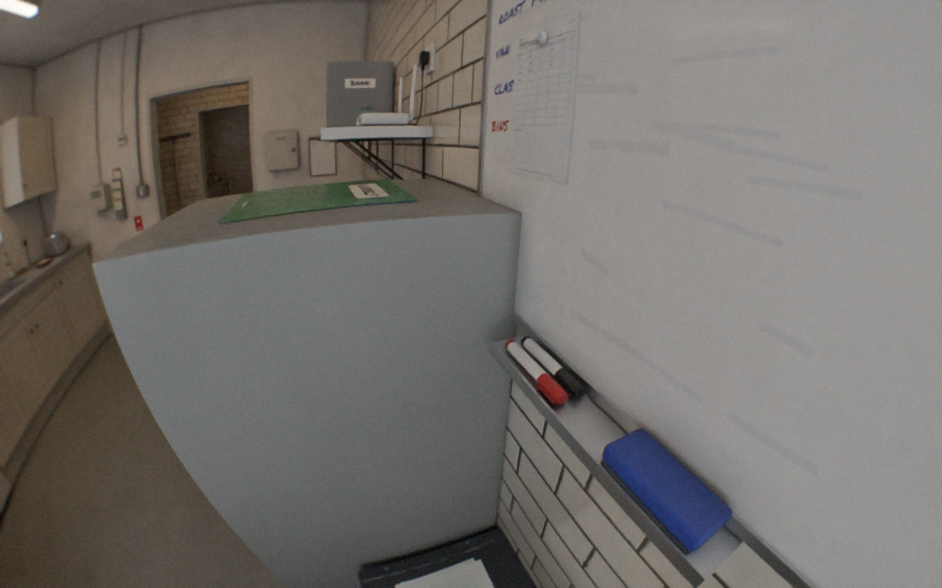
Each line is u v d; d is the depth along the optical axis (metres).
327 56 2.241
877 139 0.111
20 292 0.835
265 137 2.286
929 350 0.095
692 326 0.266
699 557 0.205
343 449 0.521
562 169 0.397
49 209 1.352
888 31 0.078
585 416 0.373
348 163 2.696
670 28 0.223
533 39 0.371
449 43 0.701
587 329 0.399
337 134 0.765
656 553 0.323
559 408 0.385
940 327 0.089
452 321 0.519
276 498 0.497
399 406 0.538
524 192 0.485
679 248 0.270
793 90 0.153
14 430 0.592
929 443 0.087
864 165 0.124
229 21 1.723
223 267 0.341
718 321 0.242
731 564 0.228
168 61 1.598
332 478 0.535
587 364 0.406
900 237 0.110
